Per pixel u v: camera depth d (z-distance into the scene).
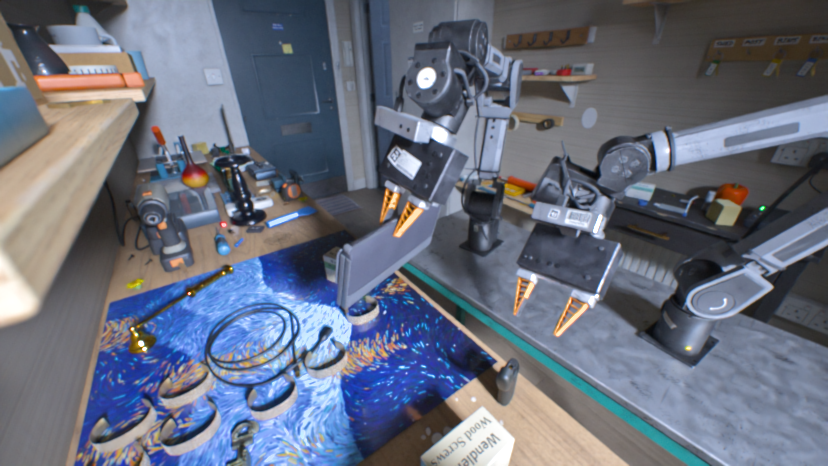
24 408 0.384
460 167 0.440
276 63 2.814
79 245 0.687
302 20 2.804
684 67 1.204
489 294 0.665
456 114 0.434
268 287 0.739
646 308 0.616
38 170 0.100
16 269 0.066
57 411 0.439
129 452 0.426
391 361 0.545
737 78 1.101
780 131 0.359
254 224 1.037
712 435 0.407
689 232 1.120
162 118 1.845
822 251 0.903
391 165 0.490
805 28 0.958
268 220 1.069
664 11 1.197
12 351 0.397
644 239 1.245
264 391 0.501
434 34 0.430
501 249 0.823
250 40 2.644
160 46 1.727
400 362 0.543
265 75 2.800
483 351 0.559
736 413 0.431
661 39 1.235
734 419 0.424
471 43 0.409
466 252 0.814
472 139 2.065
